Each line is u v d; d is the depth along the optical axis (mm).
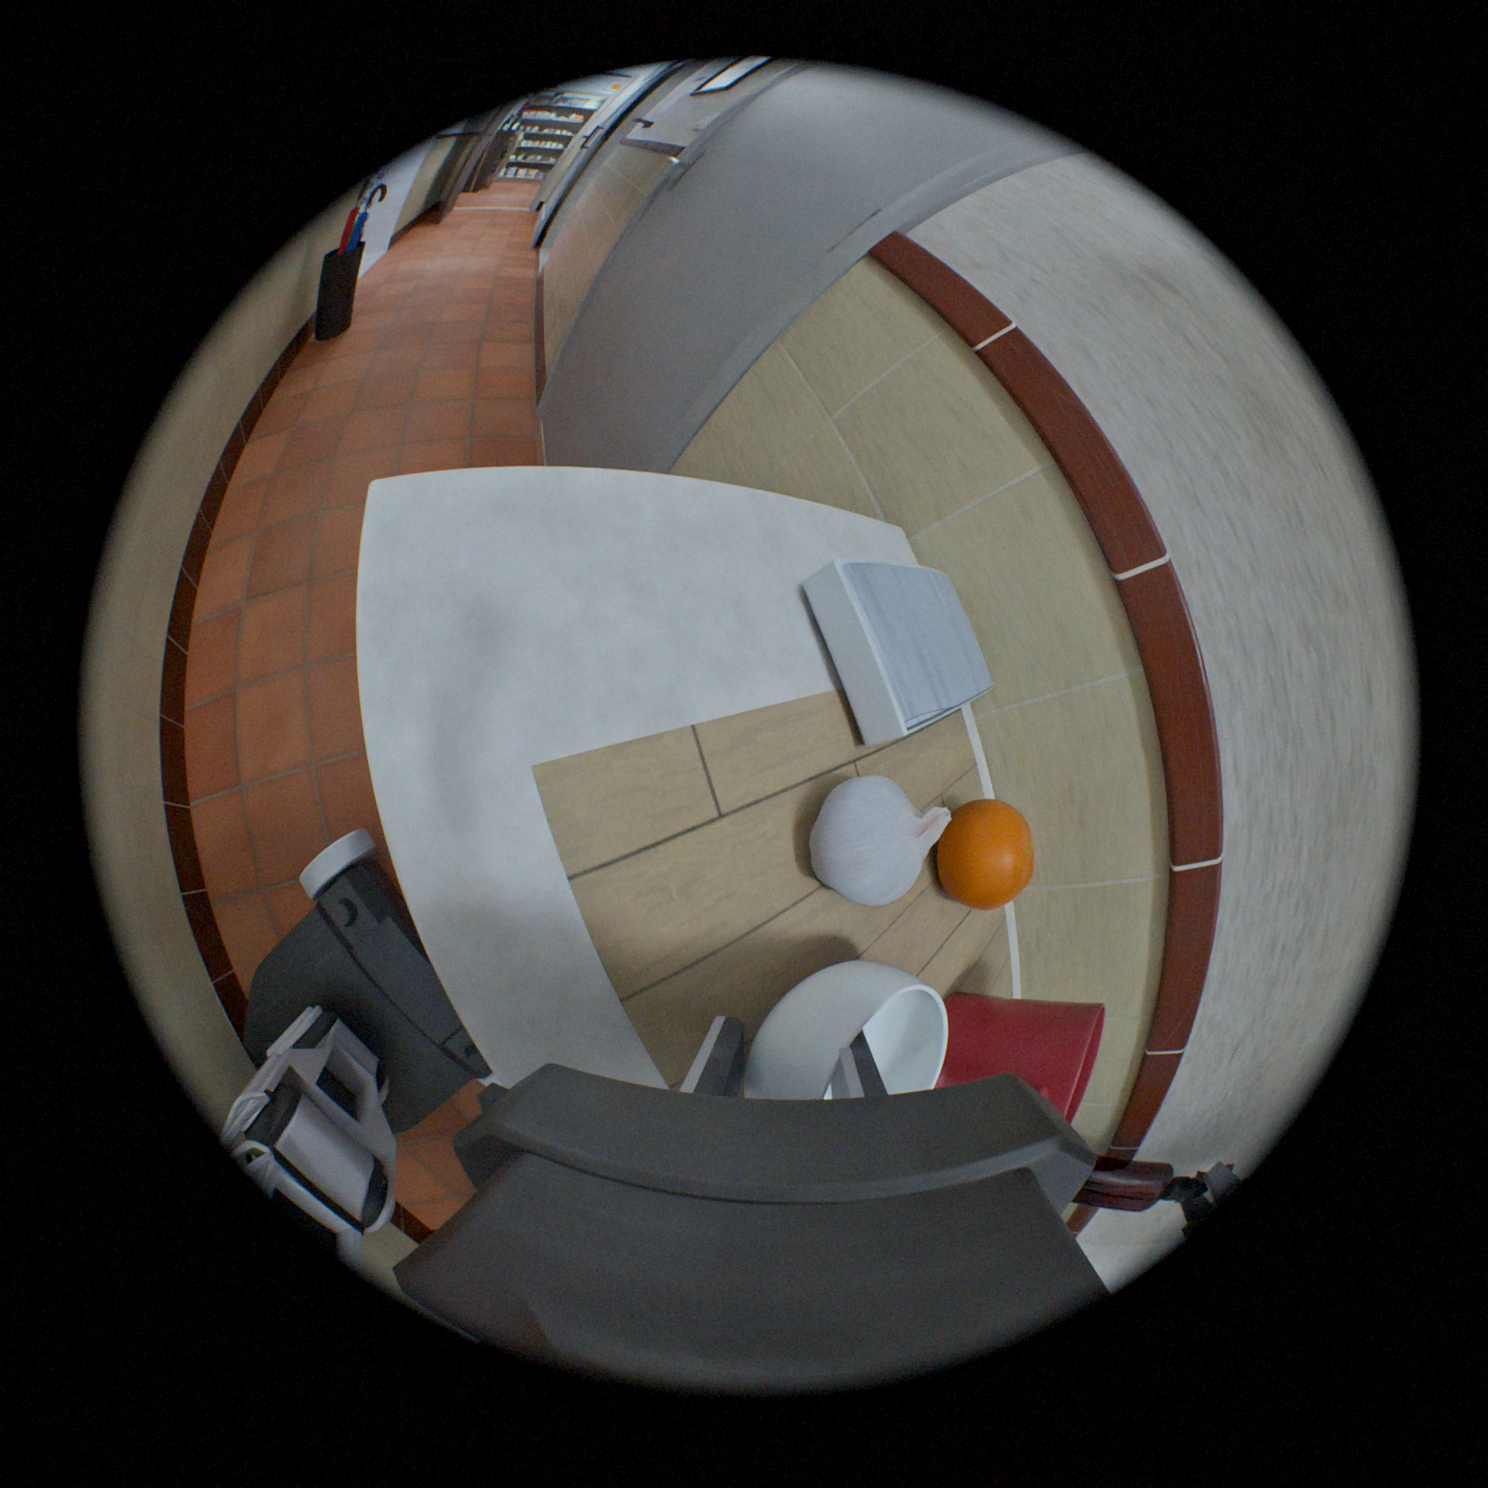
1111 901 212
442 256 730
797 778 164
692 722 144
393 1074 388
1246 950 109
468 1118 527
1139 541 157
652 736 132
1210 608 136
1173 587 147
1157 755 180
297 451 505
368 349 608
